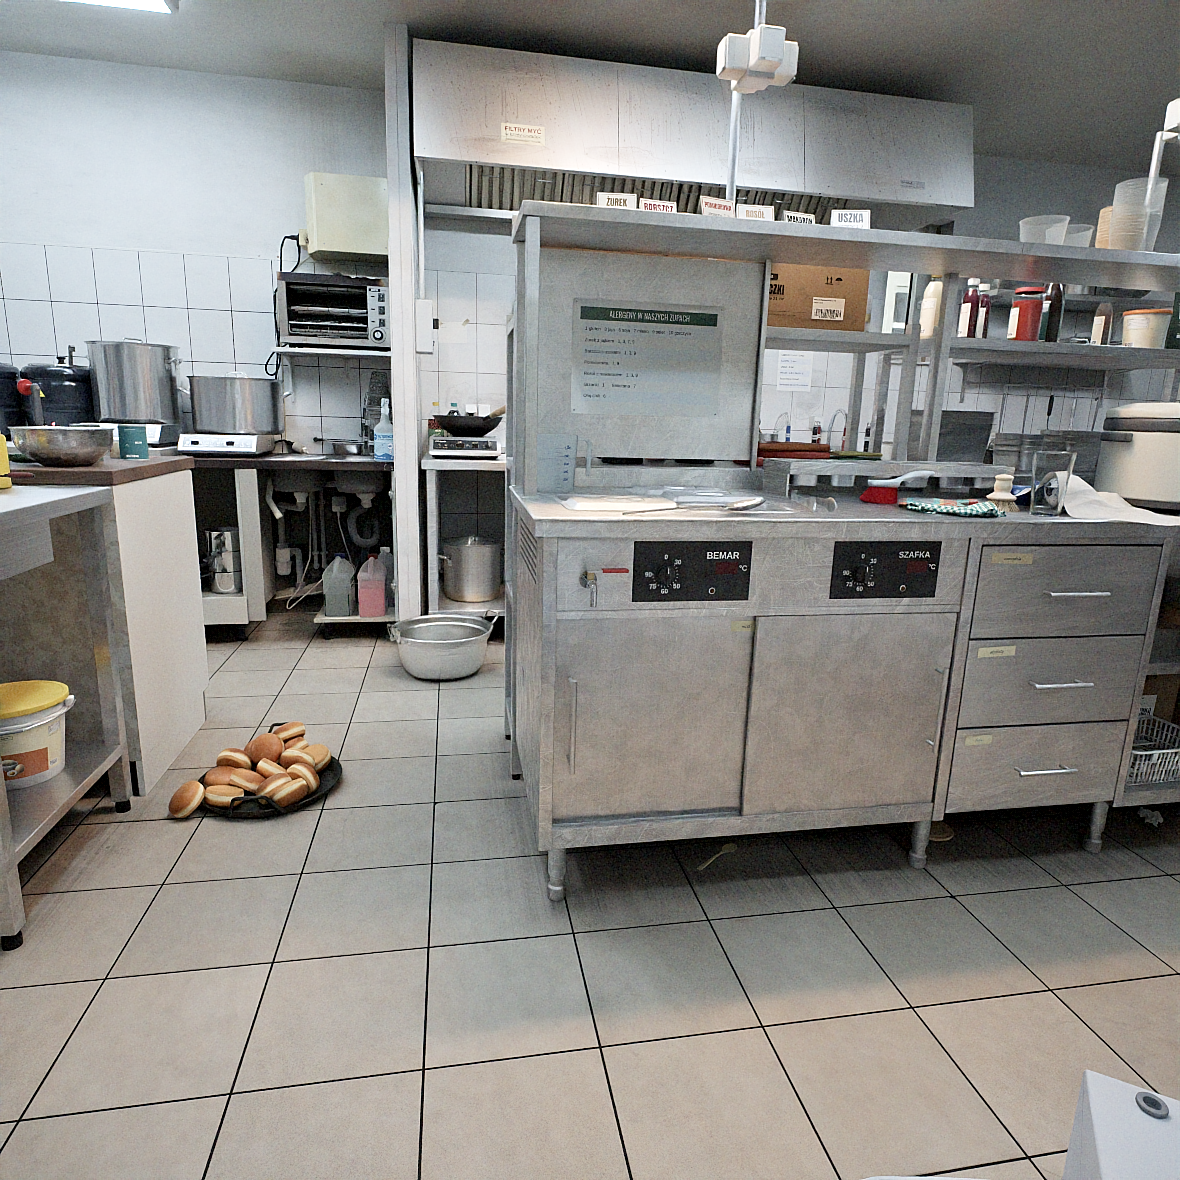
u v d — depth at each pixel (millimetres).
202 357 3770
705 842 2013
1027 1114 1242
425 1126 1188
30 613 1995
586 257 1980
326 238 3542
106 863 1839
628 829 1713
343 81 3573
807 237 1800
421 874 1834
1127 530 1738
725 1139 1182
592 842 1703
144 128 3523
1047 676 1828
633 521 1514
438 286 3899
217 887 1760
